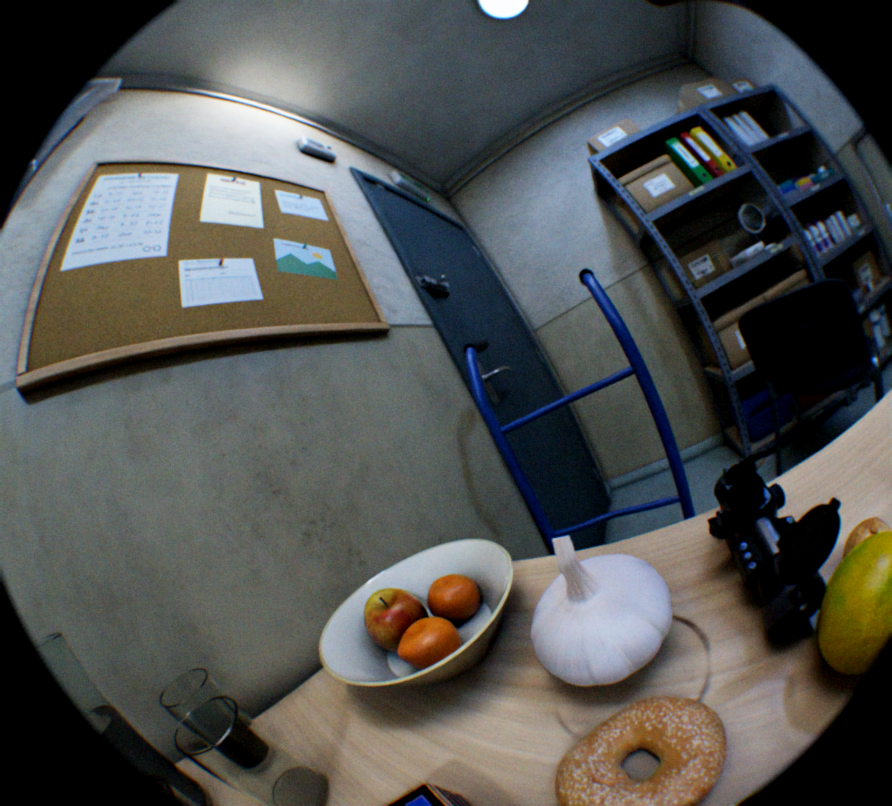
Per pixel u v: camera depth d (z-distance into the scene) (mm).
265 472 305
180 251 259
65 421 86
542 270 1620
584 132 1173
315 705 145
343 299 536
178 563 165
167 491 190
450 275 1078
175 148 231
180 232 259
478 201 1697
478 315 1108
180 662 97
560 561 130
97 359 132
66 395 91
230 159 380
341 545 342
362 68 606
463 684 155
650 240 1207
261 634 196
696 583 135
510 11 371
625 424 1564
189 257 274
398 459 497
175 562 162
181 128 231
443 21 431
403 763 77
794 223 455
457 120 1171
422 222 1139
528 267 1660
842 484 66
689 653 86
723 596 105
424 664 164
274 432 338
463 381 791
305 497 335
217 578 194
